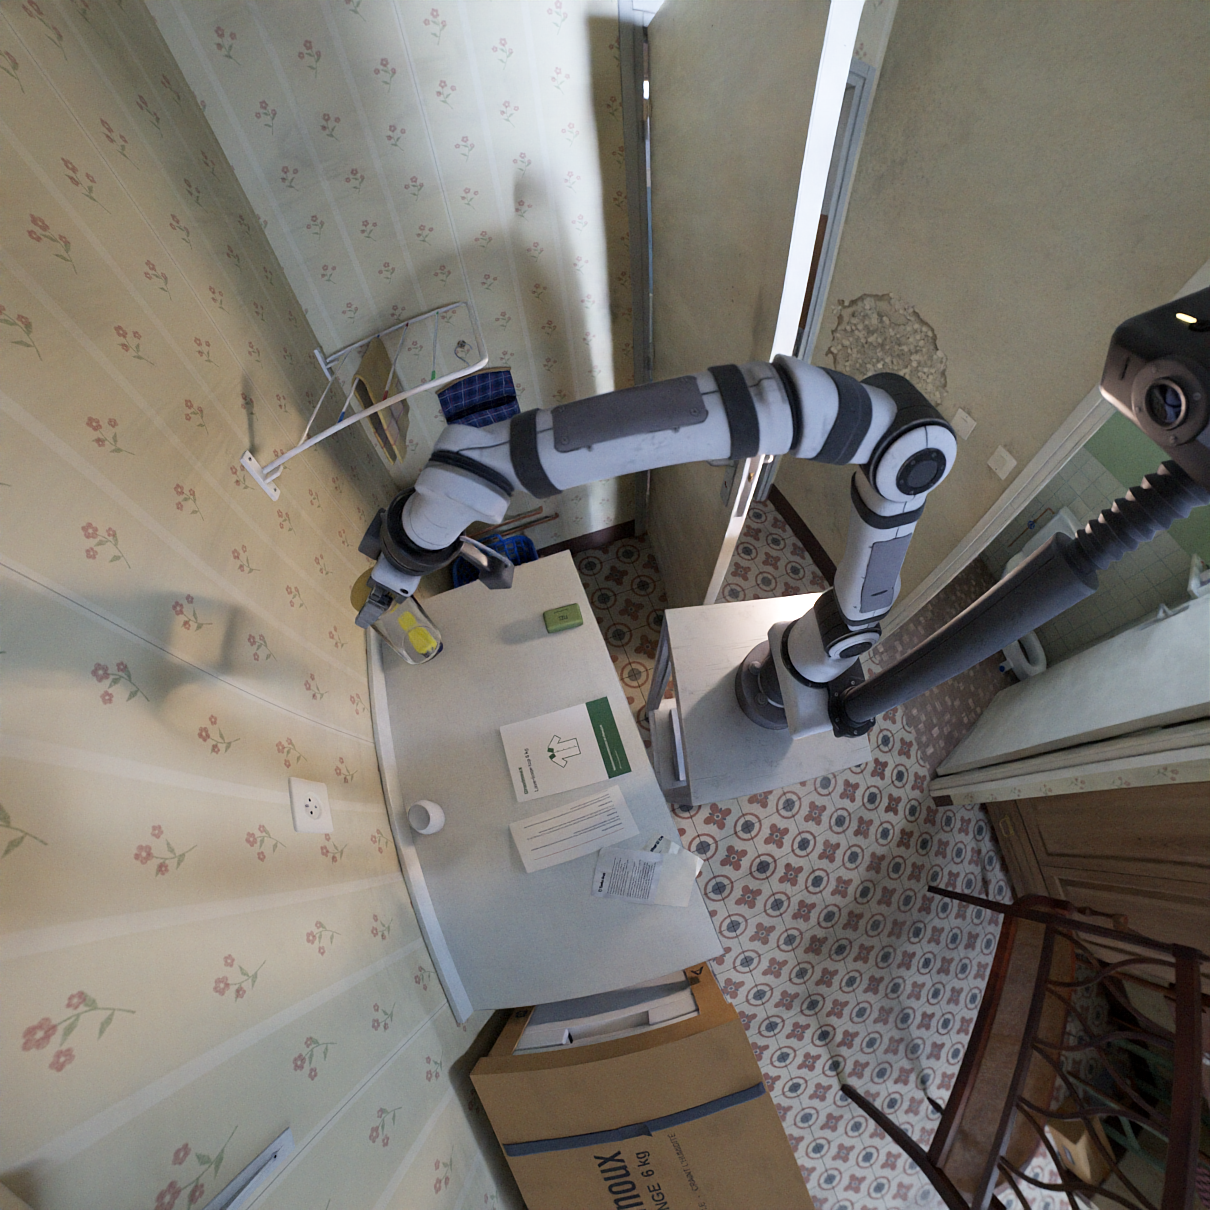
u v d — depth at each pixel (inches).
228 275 11.50
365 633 29.20
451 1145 6.19
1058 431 15.84
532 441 7.31
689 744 25.01
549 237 26.11
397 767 25.41
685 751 25.07
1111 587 31.28
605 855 21.77
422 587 48.83
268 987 6.09
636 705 61.12
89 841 3.38
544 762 25.18
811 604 29.28
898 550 9.50
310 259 18.55
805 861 44.96
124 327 5.64
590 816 23.07
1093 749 16.45
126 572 7.07
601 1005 17.10
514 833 22.74
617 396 6.99
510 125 14.50
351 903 13.52
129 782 5.35
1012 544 56.04
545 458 7.38
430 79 9.39
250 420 16.20
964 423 26.76
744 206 12.84
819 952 35.99
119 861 3.95
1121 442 23.06
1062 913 17.04
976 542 31.32
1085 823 18.95
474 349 35.63
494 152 16.45
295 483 21.98
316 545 24.12
